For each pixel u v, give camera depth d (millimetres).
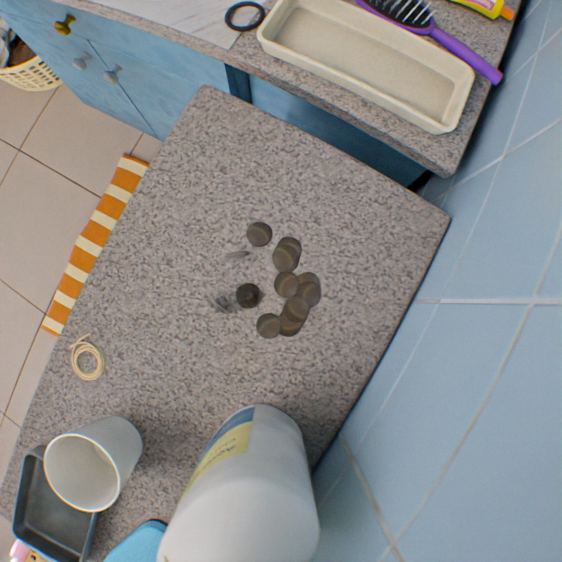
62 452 359
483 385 220
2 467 1252
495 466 167
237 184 439
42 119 1308
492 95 508
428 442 245
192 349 432
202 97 444
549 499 121
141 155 1297
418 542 185
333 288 434
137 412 429
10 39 1225
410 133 440
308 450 426
